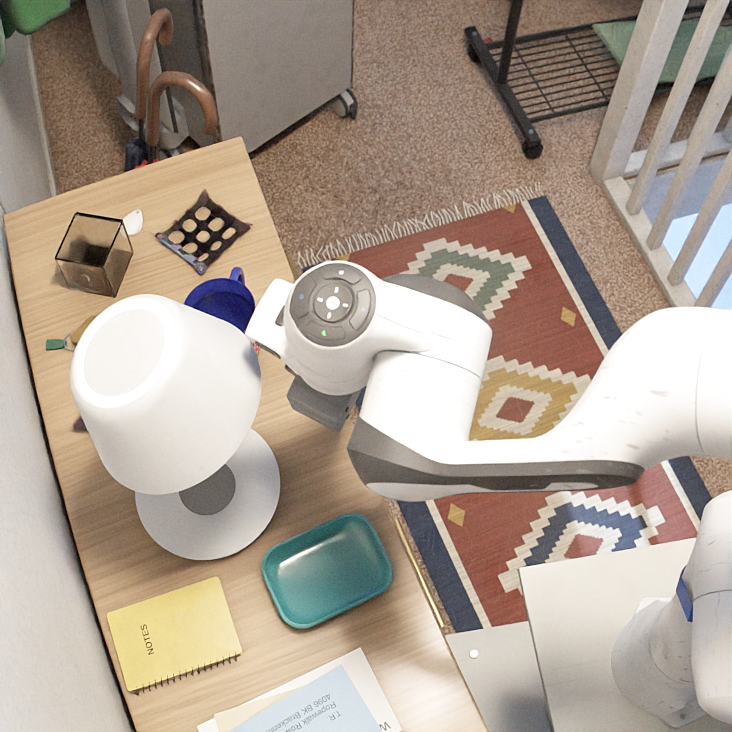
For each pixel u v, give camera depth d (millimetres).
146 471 823
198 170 1294
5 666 645
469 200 2358
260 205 1294
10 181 1420
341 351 713
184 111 2058
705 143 2028
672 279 2340
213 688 1019
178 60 1894
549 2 2740
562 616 1289
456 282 2244
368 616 1101
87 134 2175
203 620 1036
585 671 1265
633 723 1250
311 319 704
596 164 2440
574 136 2529
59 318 1149
